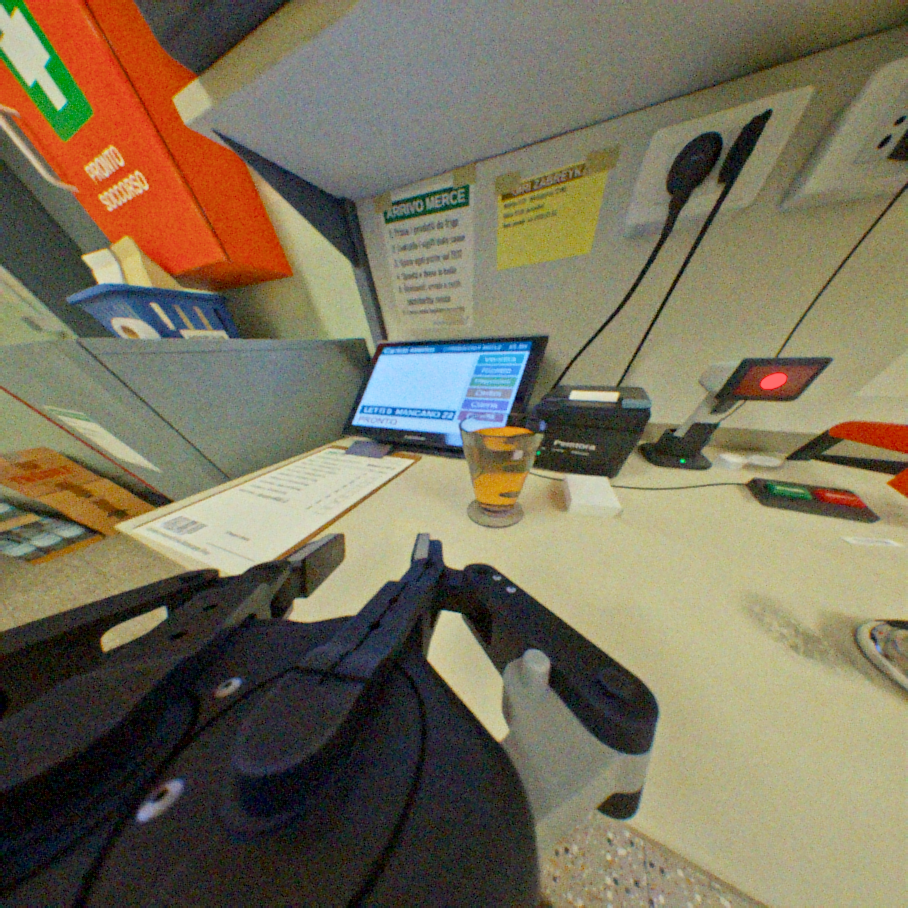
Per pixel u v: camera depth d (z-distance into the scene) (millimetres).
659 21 182
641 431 284
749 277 299
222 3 178
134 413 309
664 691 138
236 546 248
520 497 317
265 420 441
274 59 199
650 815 102
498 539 250
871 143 201
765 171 226
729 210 255
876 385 322
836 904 85
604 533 253
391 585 63
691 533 249
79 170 411
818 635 161
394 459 432
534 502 306
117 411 327
